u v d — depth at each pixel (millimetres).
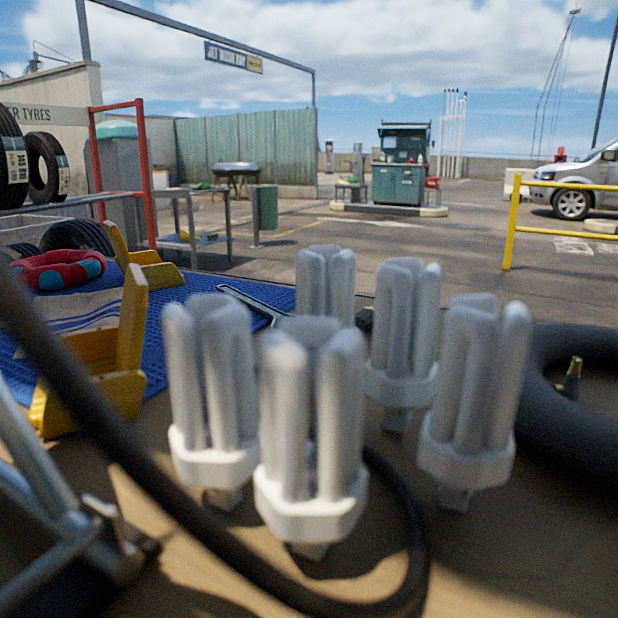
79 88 4708
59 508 147
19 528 197
